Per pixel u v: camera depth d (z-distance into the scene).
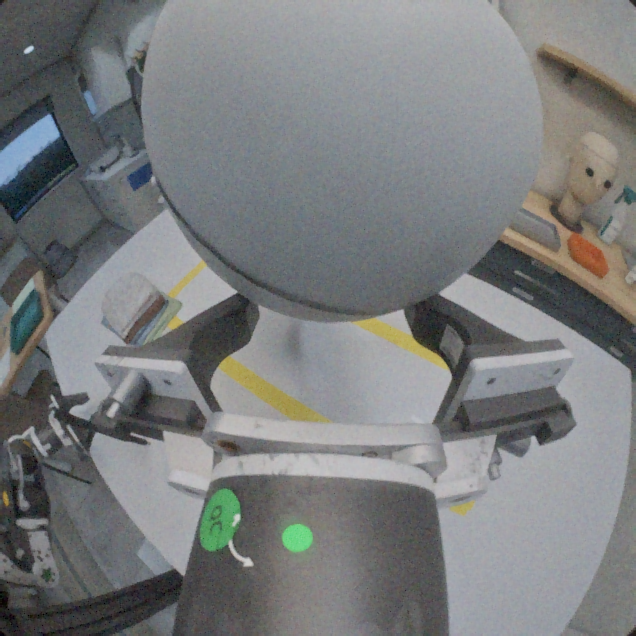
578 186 0.401
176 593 0.251
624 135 0.226
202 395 0.076
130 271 0.638
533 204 0.580
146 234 0.744
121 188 1.601
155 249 0.680
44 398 0.760
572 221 0.508
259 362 0.441
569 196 0.473
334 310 0.070
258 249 0.051
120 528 0.794
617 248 0.461
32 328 0.659
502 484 0.276
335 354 0.438
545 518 0.217
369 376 0.410
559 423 0.053
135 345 0.467
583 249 0.450
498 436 0.058
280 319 0.489
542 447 0.290
